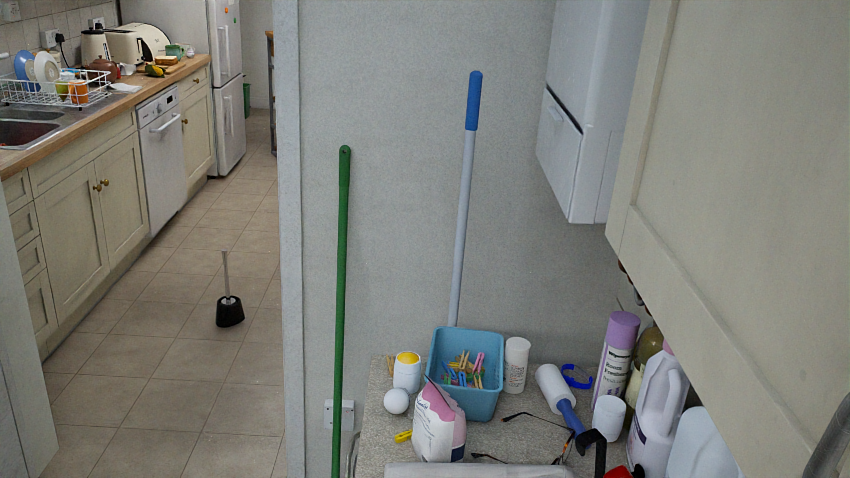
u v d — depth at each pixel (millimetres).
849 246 394
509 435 1250
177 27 4444
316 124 1578
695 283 603
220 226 4172
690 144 633
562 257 1720
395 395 1262
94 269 3093
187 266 3668
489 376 1410
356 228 1691
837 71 416
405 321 1806
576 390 1390
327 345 1841
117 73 3636
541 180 1632
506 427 1270
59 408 2562
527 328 1812
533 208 1663
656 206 711
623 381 1276
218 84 4602
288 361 1847
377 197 1655
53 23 3667
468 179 1433
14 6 3252
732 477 933
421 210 1669
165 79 3727
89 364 2822
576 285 1754
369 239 1704
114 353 2904
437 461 1121
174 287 3452
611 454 1221
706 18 614
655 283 679
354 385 1898
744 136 529
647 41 749
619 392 1285
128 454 2368
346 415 1896
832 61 421
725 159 559
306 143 1598
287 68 1509
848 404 313
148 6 4390
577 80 1099
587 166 1064
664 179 693
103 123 3077
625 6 961
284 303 1774
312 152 1607
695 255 606
